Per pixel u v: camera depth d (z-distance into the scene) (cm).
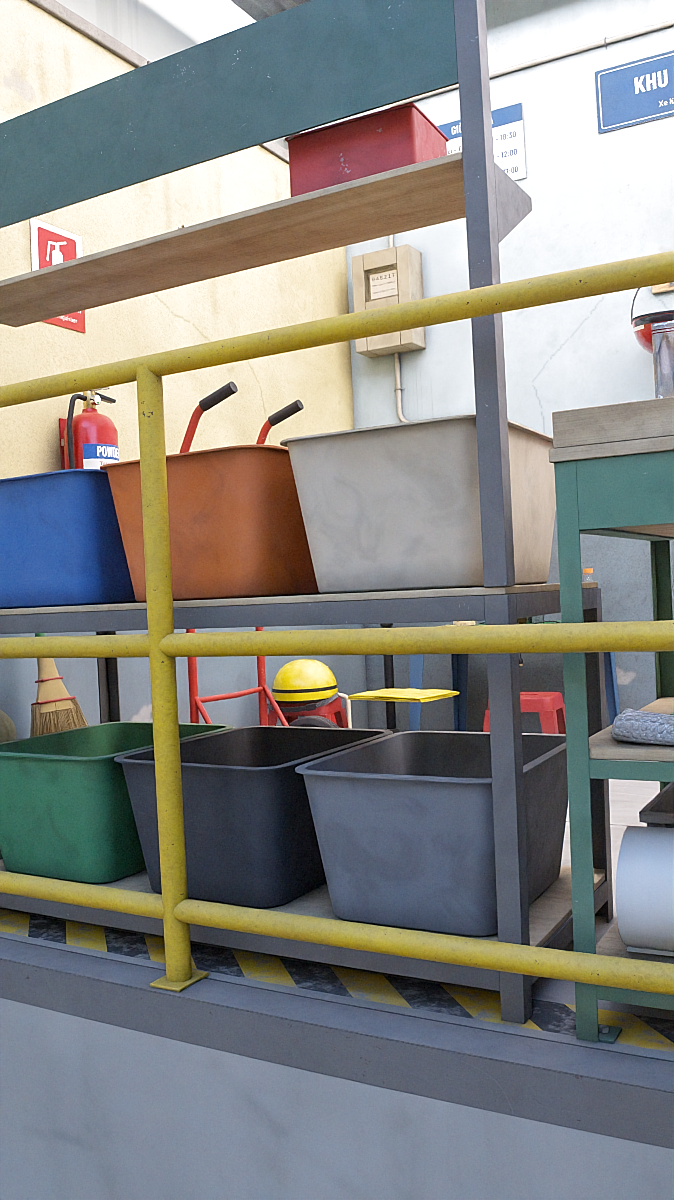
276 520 170.7
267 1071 148.9
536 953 131.3
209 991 157.9
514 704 140.6
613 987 132.1
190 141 164.3
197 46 163.0
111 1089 164.8
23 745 212.8
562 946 156.5
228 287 350.1
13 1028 176.0
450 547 150.1
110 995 163.9
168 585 160.9
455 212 161.3
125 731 236.4
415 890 154.6
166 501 161.4
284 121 155.2
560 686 386.6
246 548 168.0
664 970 123.0
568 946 170.1
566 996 149.2
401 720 421.0
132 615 173.5
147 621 171.9
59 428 276.8
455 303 133.1
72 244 283.1
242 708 348.8
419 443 149.9
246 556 168.2
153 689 160.8
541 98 382.0
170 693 160.7
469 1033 138.4
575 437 132.4
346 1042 141.7
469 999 150.1
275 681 340.7
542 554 174.9
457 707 401.2
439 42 141.9
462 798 148.4
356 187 149.4
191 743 201.1
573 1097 125.4
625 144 366.9
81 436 266.5
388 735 195.5
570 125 376.8
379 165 151.8
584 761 133.2
